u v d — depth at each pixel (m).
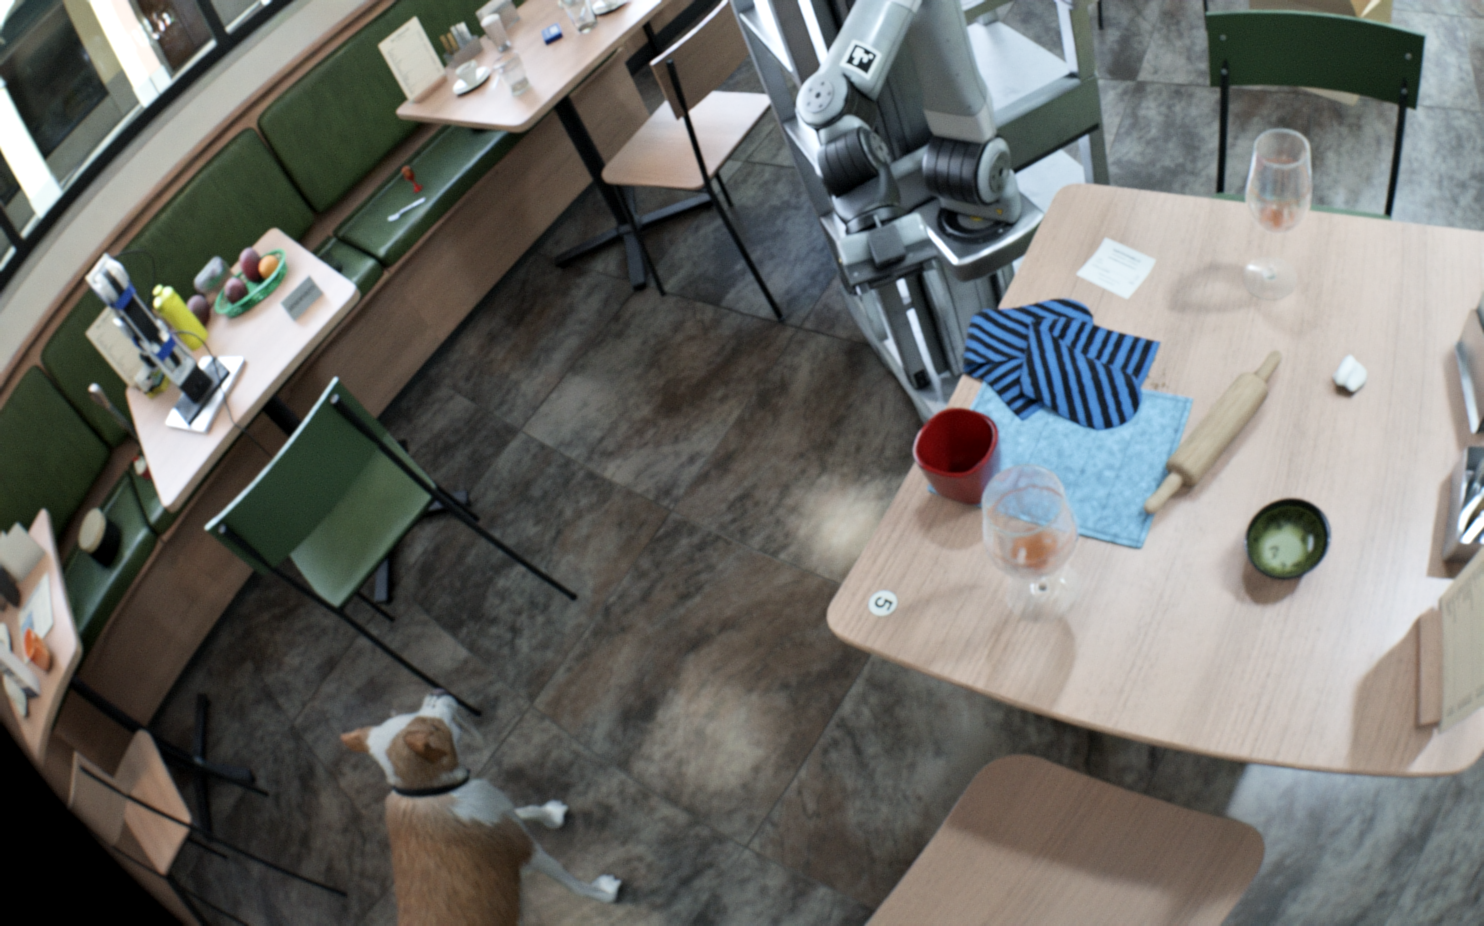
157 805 0.627
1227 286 0.903
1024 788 0.723
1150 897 0.540
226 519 0.928
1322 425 0.710
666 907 0.927
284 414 1.566
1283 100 2.243
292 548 1.025
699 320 2.236
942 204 1.309
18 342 1.332
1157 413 0.796
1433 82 2.070
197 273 1.931
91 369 1.555
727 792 1.139
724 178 2.763
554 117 2.711
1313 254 0.891
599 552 1.675
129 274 1.718
